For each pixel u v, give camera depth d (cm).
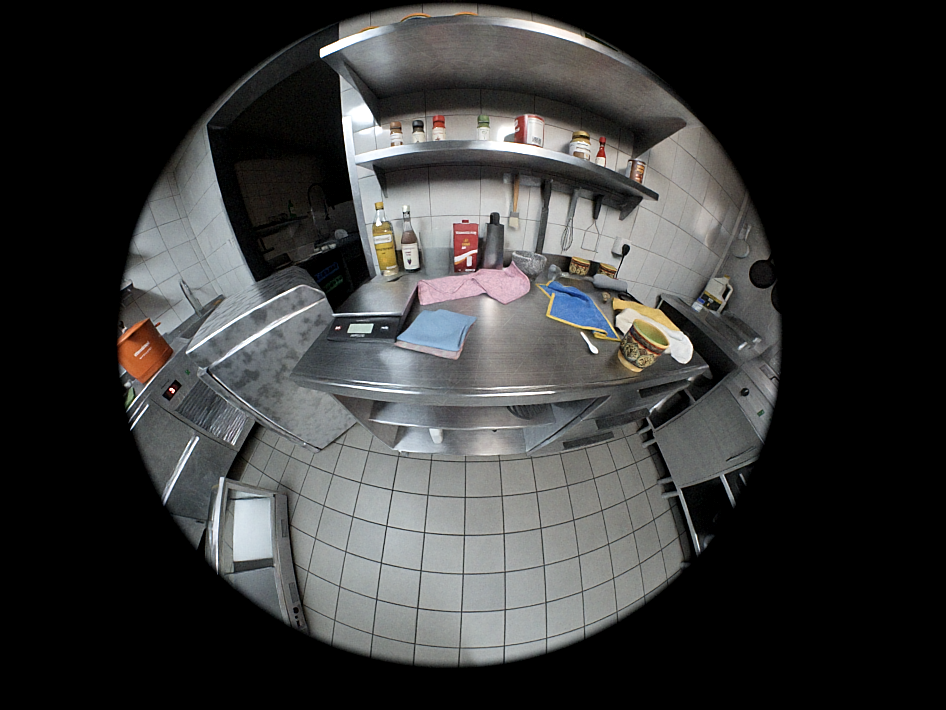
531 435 71.9
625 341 25.3
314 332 59.5
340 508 59.0
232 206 45.4
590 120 25.9
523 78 18.1
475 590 31.0
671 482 41.8
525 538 48.9
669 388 25.3
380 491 70.1
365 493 68.1
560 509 56.8
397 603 24.5
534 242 64.3
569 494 62.0
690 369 21.3
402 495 69.6
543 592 24.8
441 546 49.3
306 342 58.0
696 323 42.1
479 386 25.6
